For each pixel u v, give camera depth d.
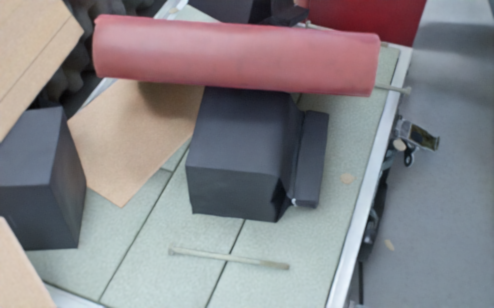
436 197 0.616
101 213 0.492
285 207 0.469
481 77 0.751
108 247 0.469
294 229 0.480
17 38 0.429
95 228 0.481
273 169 0.430
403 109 0.709
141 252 0.465
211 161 0.436
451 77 0.751
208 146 0.446
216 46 0.433
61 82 0.555
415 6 0.671
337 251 0.466
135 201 0.501
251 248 0.468
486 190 0.623
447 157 0.655
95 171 0.517
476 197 0.616
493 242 0.578
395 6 0.674
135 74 0.448
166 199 0.502
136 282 0.447
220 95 0.486
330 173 0.522
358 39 0.434
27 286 0.405
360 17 0.691
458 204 0.610
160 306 0.433
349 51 0.429
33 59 0.441
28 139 0.409
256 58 0.432
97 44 0.436
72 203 0.448
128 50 0.436
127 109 0.569
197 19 0.683
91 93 0.588
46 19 0.458
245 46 0.432
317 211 0.493
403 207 0.607
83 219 0.487
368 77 0.432
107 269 0.455
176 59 0.436
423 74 0.755
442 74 0.755
